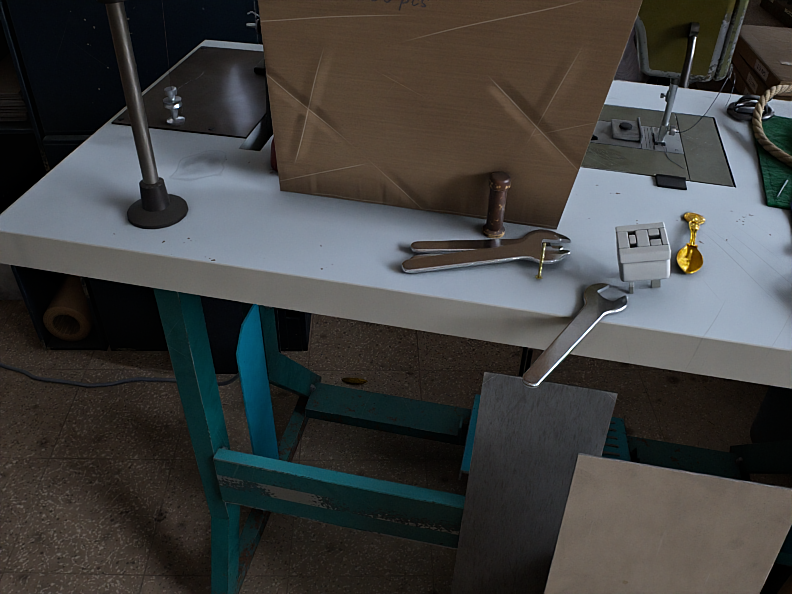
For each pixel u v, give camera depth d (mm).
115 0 569
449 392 1567
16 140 1489
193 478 1380
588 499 728
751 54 2222
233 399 1541
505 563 946
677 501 707
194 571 1230
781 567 863
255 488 998
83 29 1177
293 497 992
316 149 696
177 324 829
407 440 1463
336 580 1223
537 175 659
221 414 983
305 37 608
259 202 731
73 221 700
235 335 1542
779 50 2219
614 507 726
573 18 542
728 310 611
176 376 889
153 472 1389
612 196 752
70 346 1643
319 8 584
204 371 903
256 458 975
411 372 1613
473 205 703
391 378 1597
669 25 729
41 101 1256
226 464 977
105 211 714
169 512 1320
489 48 576
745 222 719
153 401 1531
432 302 622
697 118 905
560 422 829
